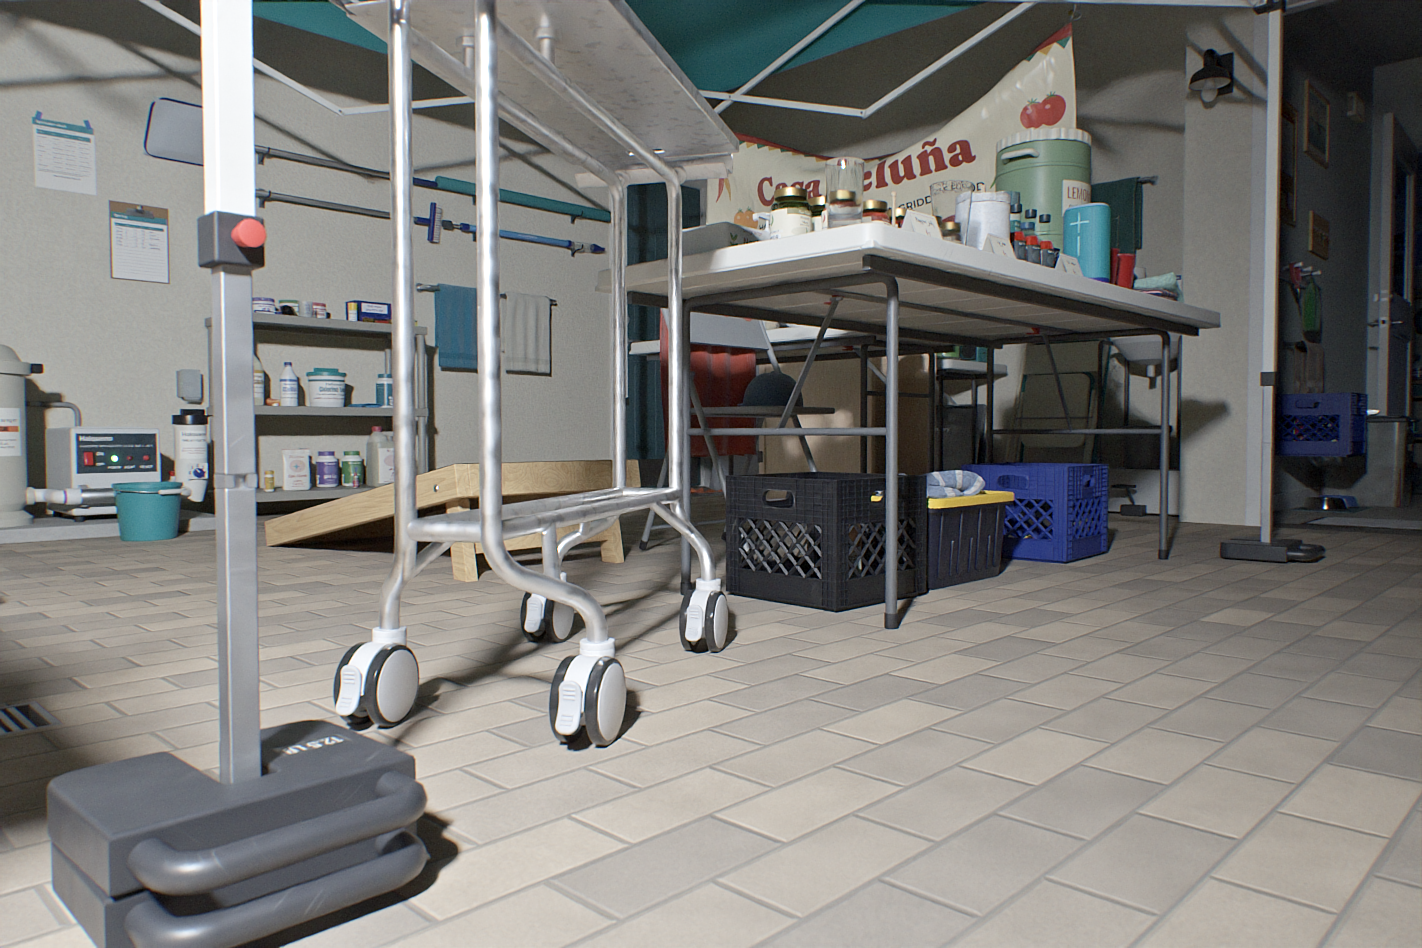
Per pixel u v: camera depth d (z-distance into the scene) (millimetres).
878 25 3925
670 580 2517
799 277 2016
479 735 1230
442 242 5302
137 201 4245
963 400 5524
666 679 1508
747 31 4351
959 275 1964
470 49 1307
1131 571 2668
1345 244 5569
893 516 1881
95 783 792
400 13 1145
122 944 698
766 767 1111
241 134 800
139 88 4240
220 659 817
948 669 1569
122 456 3721
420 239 5208
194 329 4421
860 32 3987
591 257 6035
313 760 847
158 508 3463
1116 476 4517
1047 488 2835
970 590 2352
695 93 1556
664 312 2965
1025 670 1562
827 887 818
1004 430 3264
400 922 761
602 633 1216
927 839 914
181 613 2066
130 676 1531
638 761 1132
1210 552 3086
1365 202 5905
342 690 1224
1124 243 4776
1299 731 1242
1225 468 4025
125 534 3451
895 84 5782
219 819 742
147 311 4283
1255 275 3919
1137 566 2767
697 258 1960
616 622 1961
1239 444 3986
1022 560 2900
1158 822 953
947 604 2161
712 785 1055
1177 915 770
